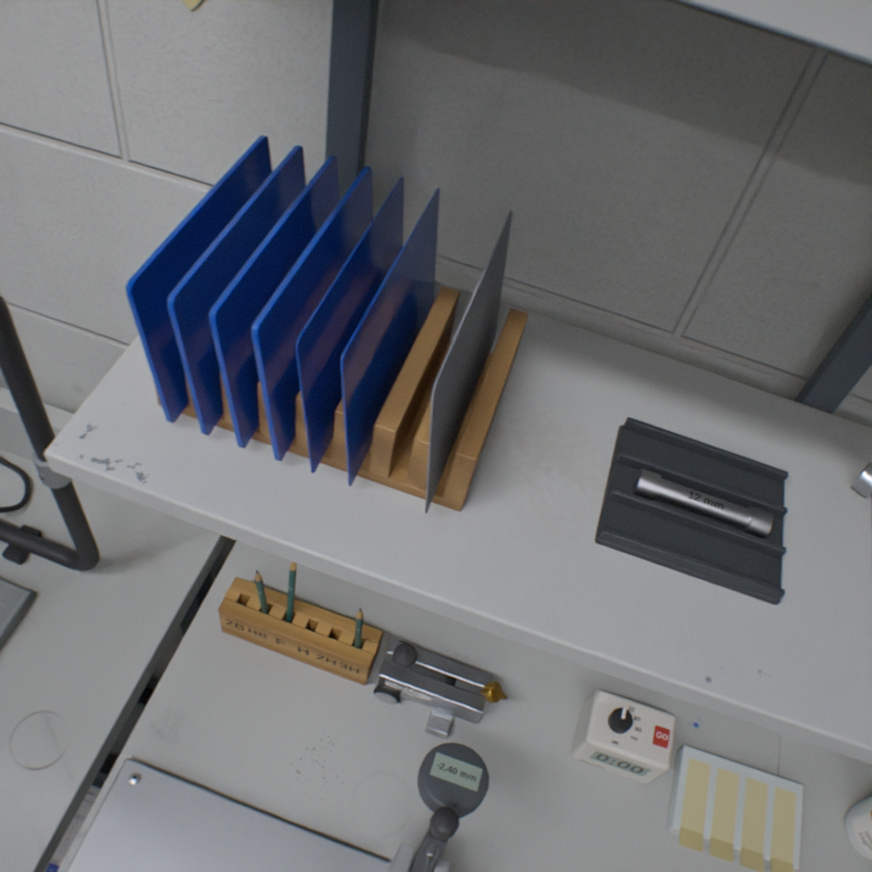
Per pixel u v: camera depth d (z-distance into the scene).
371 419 0.436
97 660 0.813
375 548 0.419
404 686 0.805
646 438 0.487
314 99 0.519
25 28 0.541
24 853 0.691
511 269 0.574
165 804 0.724
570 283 0.567
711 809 0.789
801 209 0.471
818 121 0.429
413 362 0.437
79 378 0.859
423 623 0.895
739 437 0.508
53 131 0.606
